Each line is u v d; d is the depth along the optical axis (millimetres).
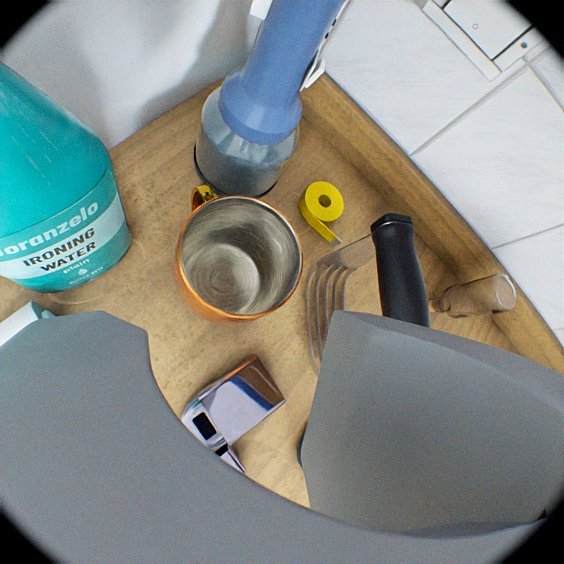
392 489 68
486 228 344
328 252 353
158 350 272
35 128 108
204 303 207
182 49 262
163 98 300
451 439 56
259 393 274
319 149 380
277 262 291
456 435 55
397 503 67
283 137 252
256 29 325
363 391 76
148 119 309
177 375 273
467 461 52
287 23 166
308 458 106
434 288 395
